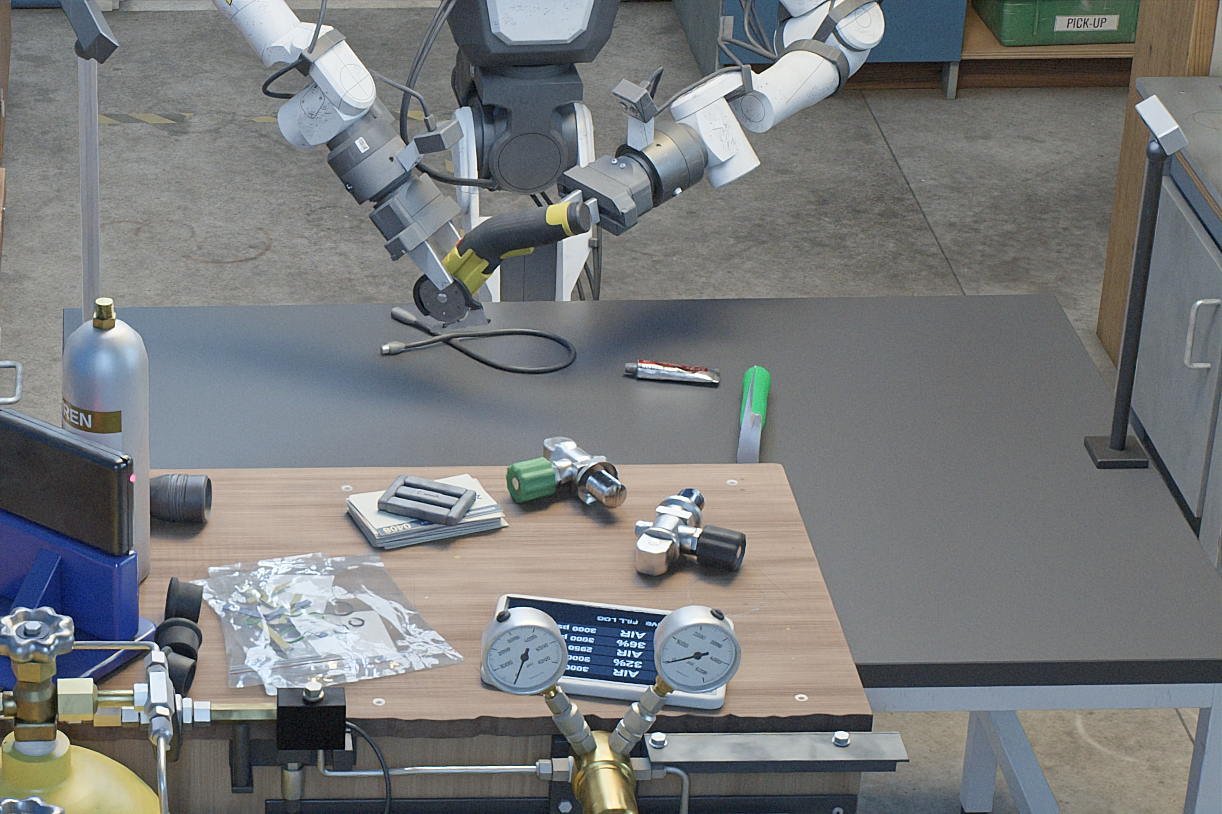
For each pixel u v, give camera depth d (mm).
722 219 6470
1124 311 5836
